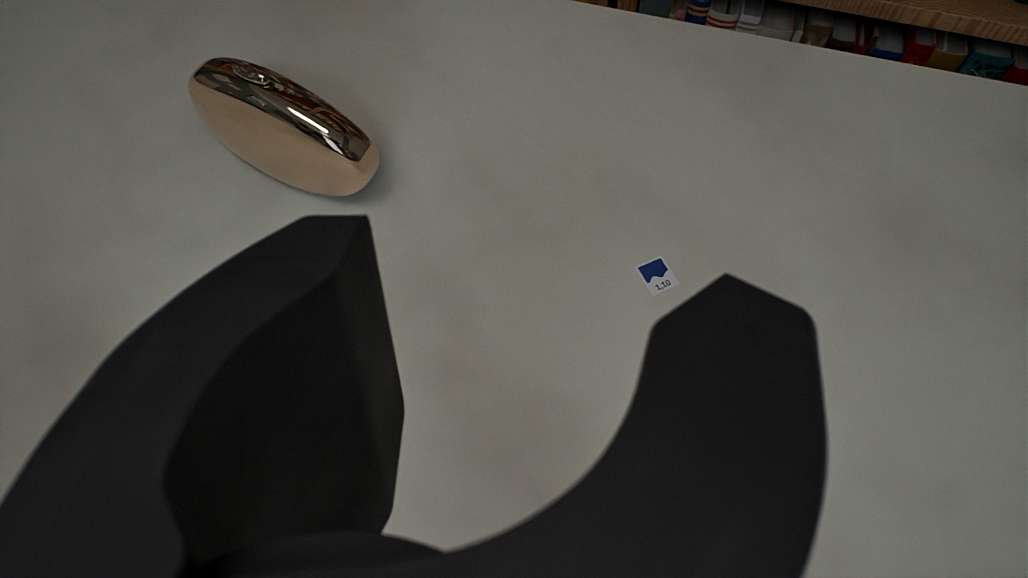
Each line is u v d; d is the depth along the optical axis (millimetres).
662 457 85
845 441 535
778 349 106
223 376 98
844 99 688
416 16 736
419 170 647
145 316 578
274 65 704
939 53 800
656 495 80
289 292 112
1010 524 508
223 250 607
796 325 112
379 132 666
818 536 503
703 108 682
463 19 734
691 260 605
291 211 626
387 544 90
